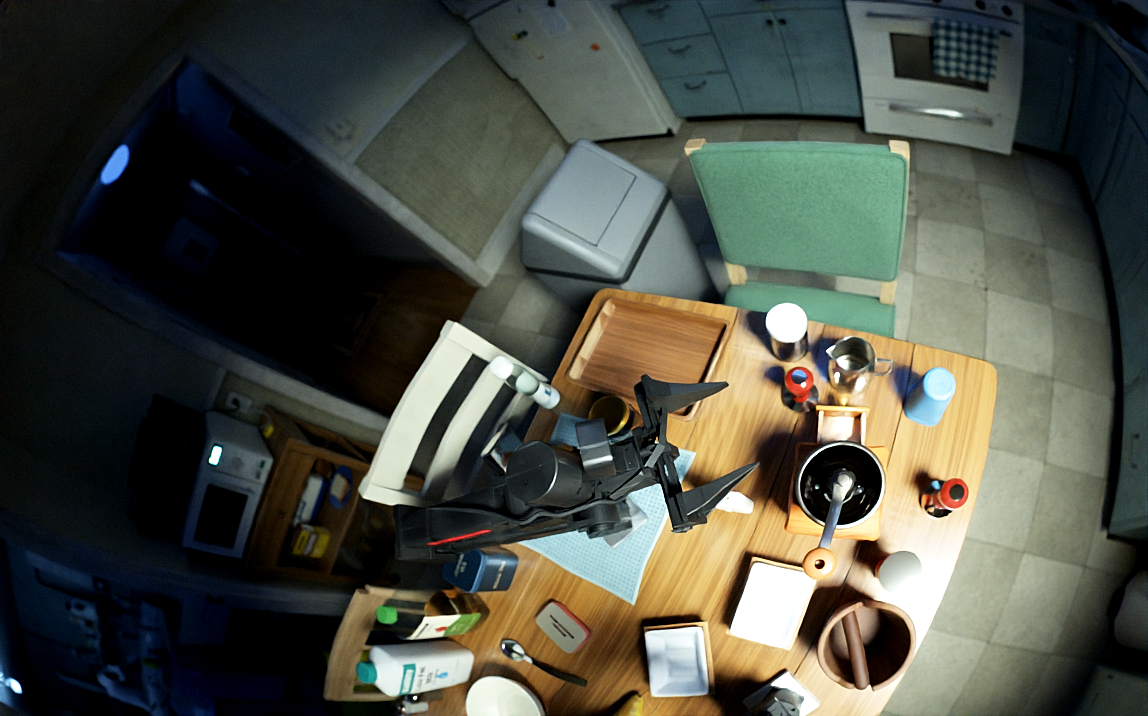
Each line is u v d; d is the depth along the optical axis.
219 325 2.431
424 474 2.019
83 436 0.842
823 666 0.366
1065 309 0.841
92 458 0.877
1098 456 0.625
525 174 2.390
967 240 1.153
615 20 1.537
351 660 0.732
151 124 1.368
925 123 1.244
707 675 0.467
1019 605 0.636
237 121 1.444
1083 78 0.459
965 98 0.988
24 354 0.571
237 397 1.428
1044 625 0.539
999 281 1.037
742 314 0.732
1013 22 0.518
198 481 1.026
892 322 0.822
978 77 0.827
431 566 1.760
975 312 1.067
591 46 1.626
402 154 1.764
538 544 0.736
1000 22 0.564
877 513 0.403
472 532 0.495
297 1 1.039
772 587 0.501
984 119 1.000
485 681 0.605
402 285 2.939
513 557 0.729
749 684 0.465
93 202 1.166
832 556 0.311
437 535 0.509
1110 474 0.569
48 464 0.669
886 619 0.402
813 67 1.383
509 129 2.197
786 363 0.656
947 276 1.165
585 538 0.699
